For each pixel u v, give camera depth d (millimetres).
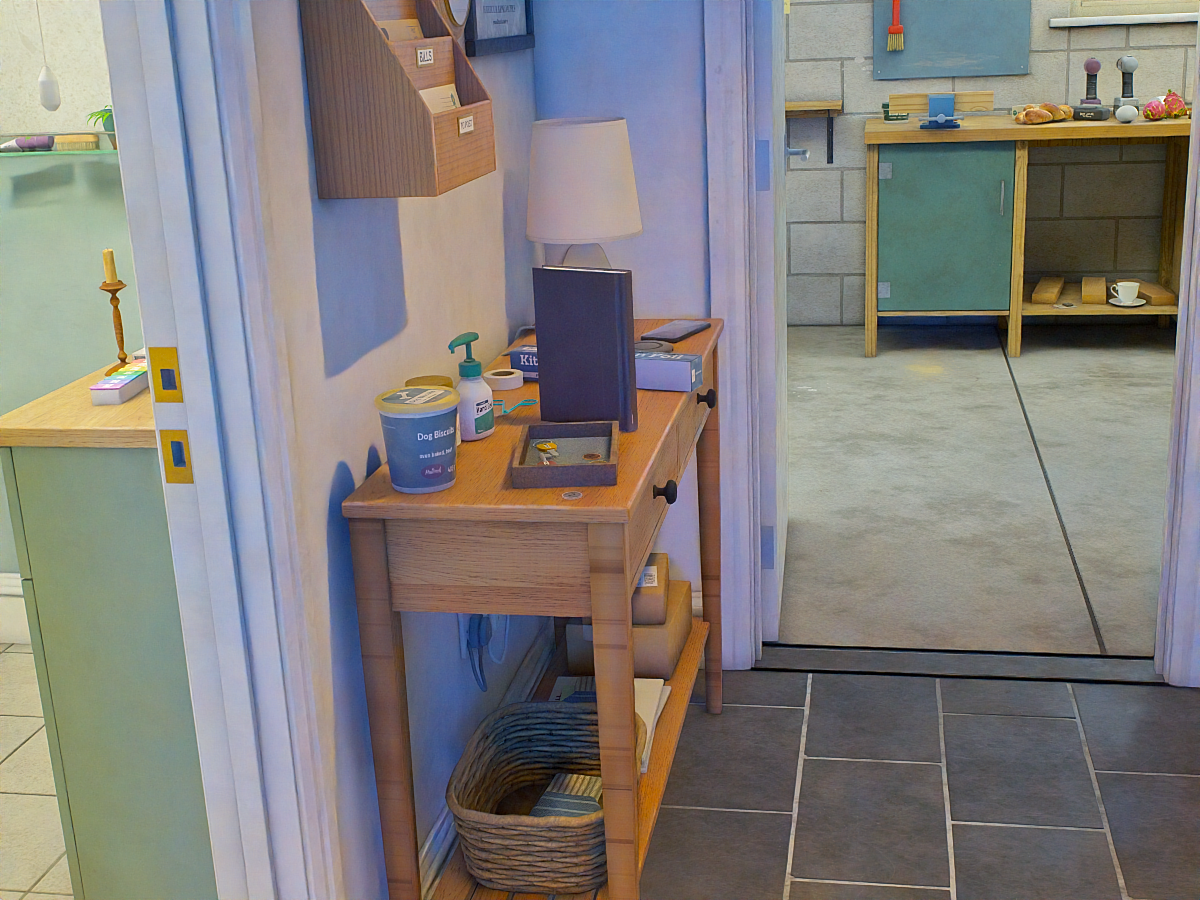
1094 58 5714
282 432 1656
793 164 6302
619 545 1784
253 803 1743
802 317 6484
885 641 3285
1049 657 3176
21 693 3215
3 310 3254
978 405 5127
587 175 2547
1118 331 6138
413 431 1810
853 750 2818
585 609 1830
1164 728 2848
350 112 1757
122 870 2202
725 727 2928
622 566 1791
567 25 2865
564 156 2544
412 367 2164
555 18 2865
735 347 2975
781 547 3508
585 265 2641
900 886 2383
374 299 1999
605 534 1783
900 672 3136
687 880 2422
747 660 3172
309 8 1730
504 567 1832
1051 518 4002
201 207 1552
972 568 3679
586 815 1985
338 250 1865
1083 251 6196
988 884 2374
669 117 2882
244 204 1560
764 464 3174
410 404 1810
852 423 4978
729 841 2529
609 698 1846
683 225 2938
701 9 2813
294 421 1731
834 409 5158
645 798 2285
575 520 1775
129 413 2045
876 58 6103
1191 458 2883
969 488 4274
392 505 1812
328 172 1783
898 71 6103
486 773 2241
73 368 3265
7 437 2011
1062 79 6016
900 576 3649
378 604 1865
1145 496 4144
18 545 2073
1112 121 5577
